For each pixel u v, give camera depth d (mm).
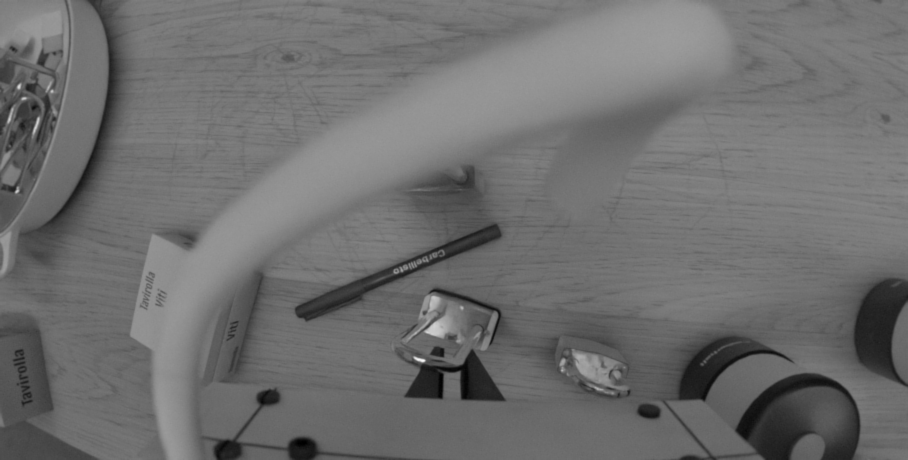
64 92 300
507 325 327
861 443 289
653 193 309
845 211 287
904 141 275
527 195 322
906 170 276
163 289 334
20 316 406
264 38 346
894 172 278
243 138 351
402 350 197
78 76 312
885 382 285
